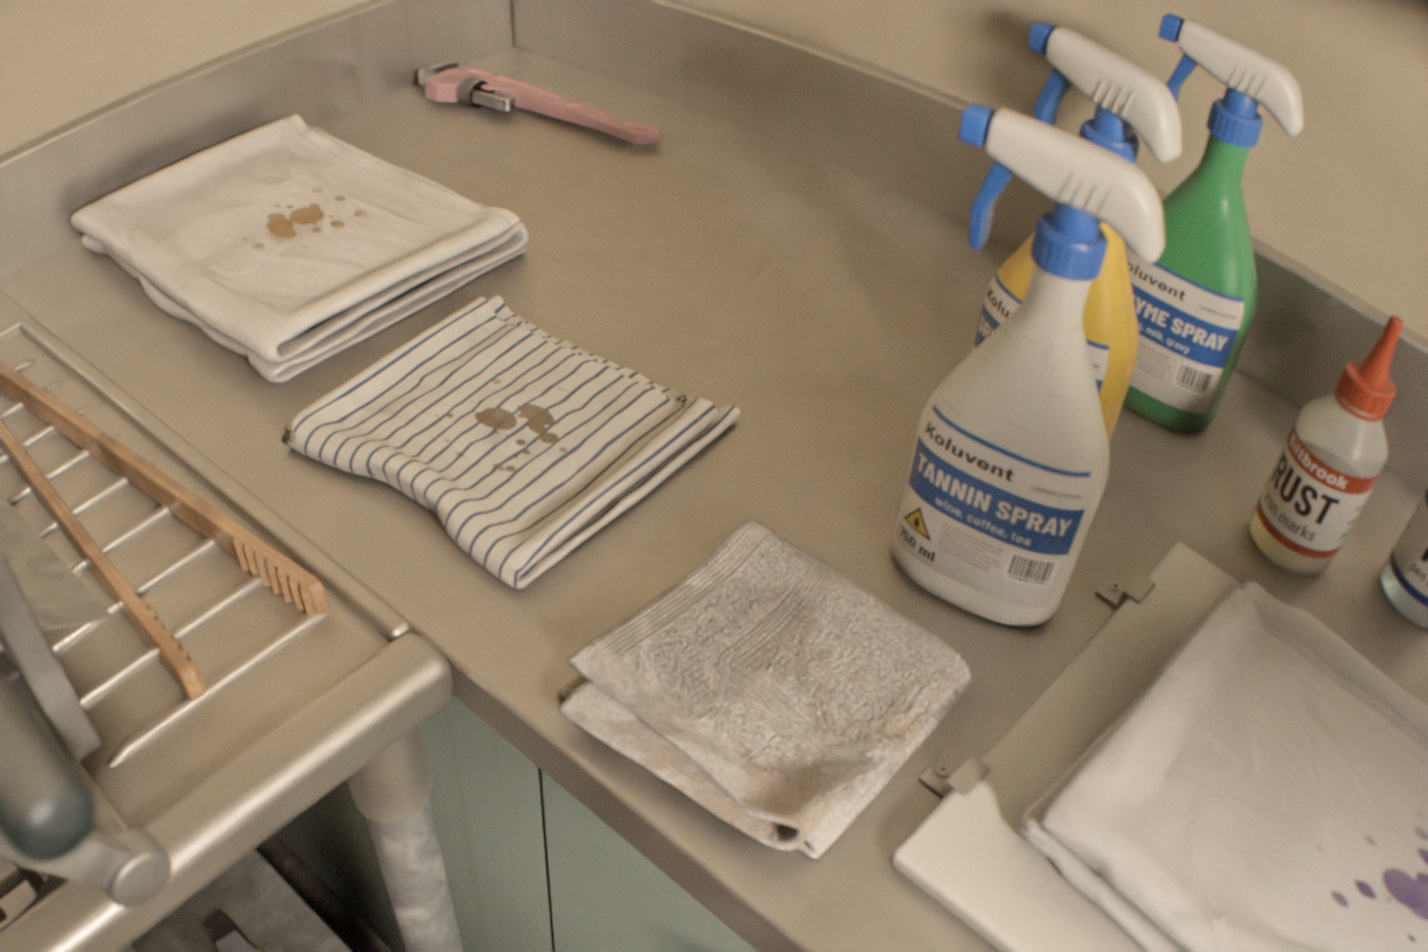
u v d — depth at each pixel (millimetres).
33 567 571
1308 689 538
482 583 652
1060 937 504
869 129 873
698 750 555
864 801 554
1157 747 518
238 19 901
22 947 512
